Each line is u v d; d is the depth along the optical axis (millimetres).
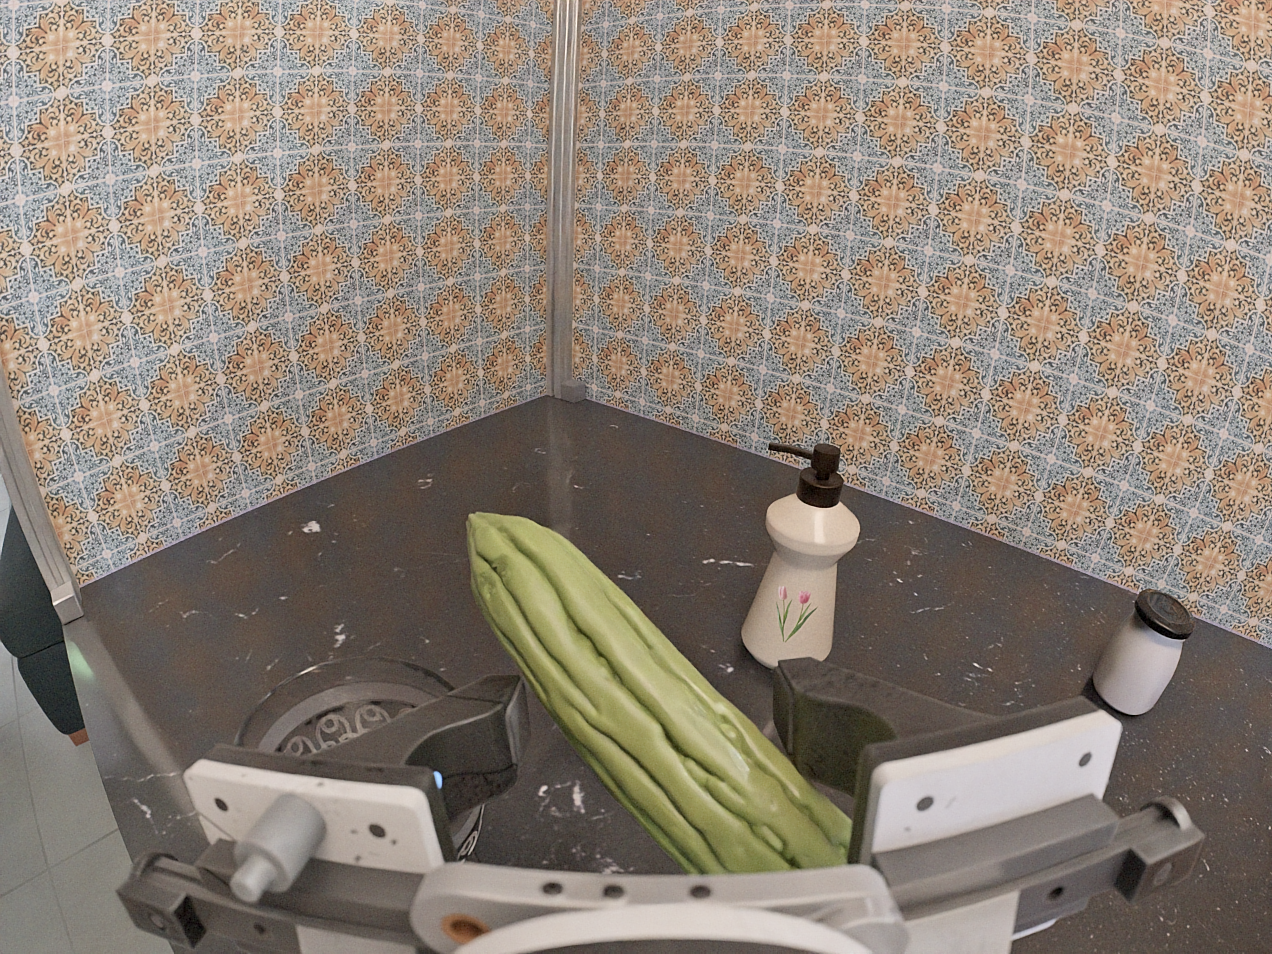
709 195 710
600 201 813
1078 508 555
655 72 681
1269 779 284
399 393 752
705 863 116
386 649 453
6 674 1109
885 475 700
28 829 759
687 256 763
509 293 844
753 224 690
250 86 450
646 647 138
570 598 142
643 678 131
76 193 355
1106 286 464
